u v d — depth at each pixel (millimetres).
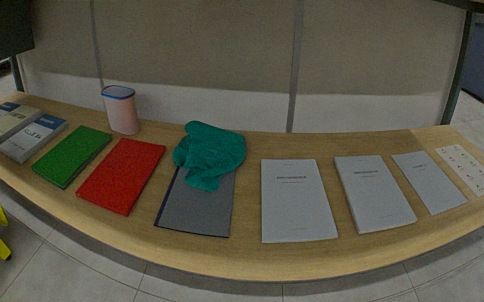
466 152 618
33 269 293
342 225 452
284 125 952
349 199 516
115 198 459
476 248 378
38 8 829
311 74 879
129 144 687
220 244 410
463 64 751
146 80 919
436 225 377
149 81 919
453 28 780
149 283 406
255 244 416
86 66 915
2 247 260
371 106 913
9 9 607
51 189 416
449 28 782
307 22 820
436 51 820
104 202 435
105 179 510
